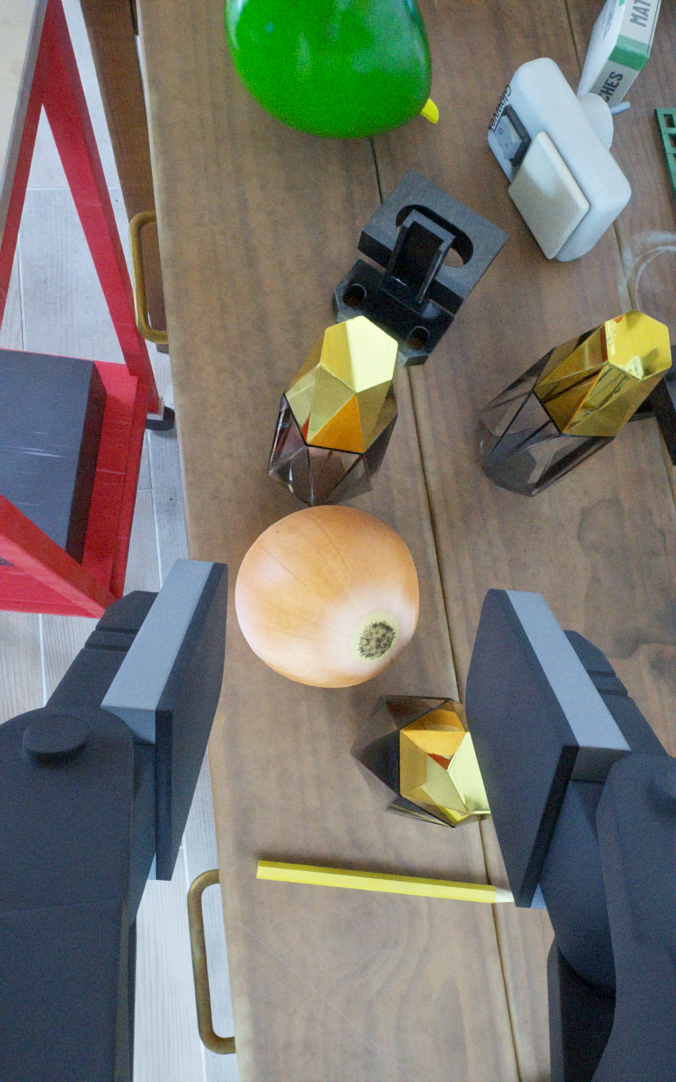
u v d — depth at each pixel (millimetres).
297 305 379
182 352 364
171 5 402
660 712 365
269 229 385
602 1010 63
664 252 419
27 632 1169
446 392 381
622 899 52
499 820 86
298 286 381
